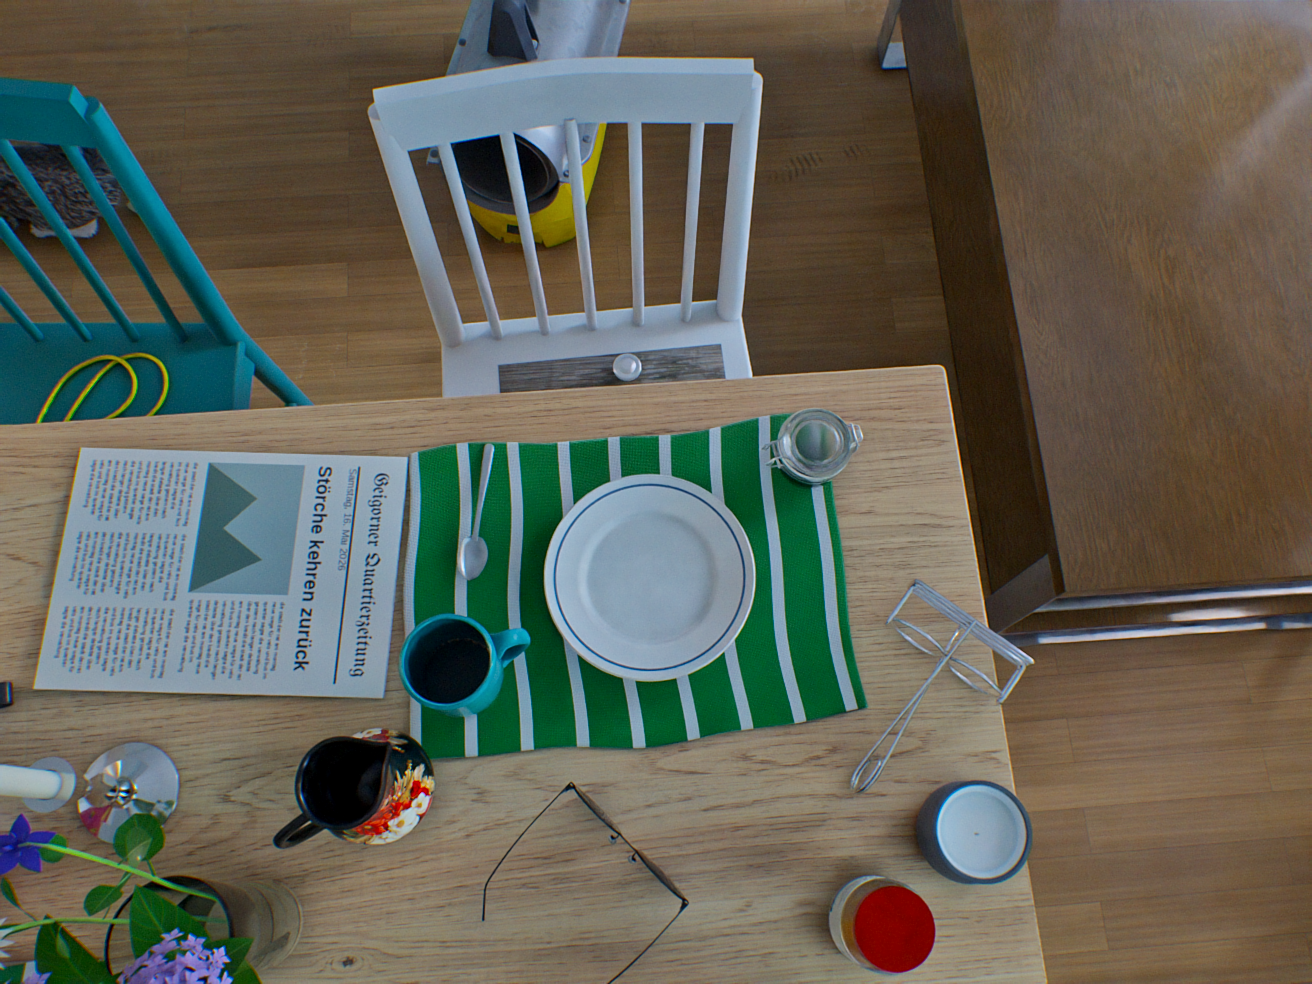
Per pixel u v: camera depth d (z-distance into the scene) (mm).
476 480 1067
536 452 1075
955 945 953
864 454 1086
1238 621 1784
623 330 1445
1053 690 1774
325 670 1005
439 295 1329
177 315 1935
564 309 1956
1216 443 1429
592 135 1758
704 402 1099
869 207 2033
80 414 1393
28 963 926
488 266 1978
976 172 1871
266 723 995
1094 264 1504
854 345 1948
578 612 1015
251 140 2045
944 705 1014
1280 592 1497
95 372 1410
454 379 1419
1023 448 1722
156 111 2059
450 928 947
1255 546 1389
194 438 1075
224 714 997
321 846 965
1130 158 1556
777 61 2125
